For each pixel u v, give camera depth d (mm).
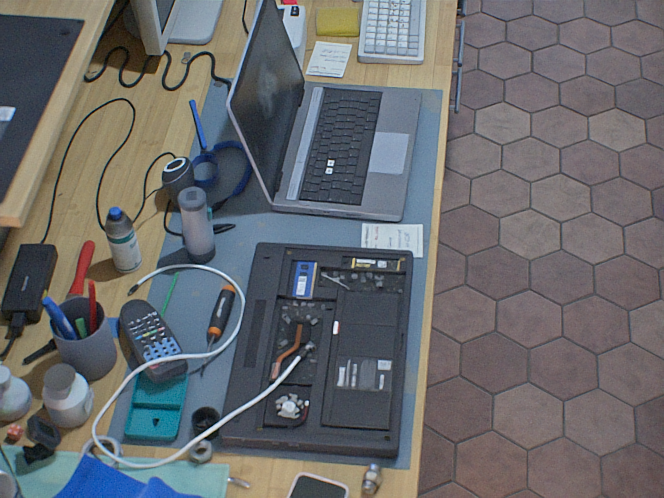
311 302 1718
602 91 3237
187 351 1686
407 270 1738
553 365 2618
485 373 2610
